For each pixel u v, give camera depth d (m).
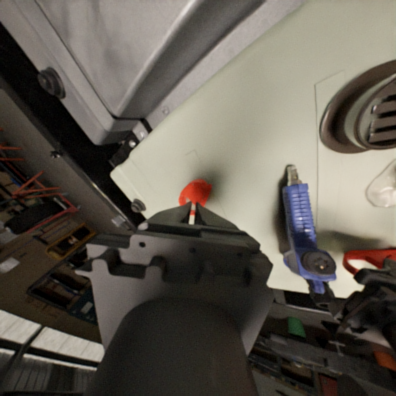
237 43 0.139
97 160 0.351
